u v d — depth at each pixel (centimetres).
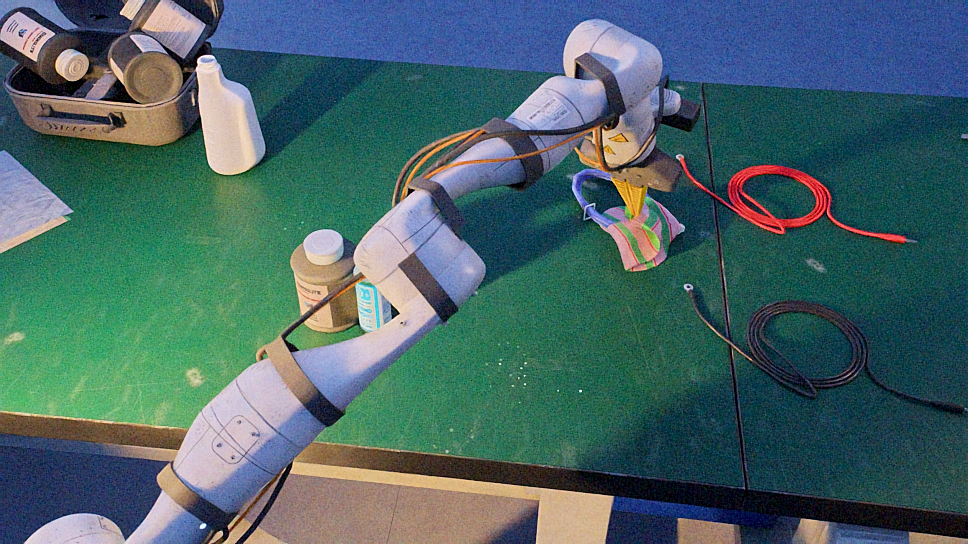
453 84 168.4
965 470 105.6
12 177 145.5
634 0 369.0
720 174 147.9
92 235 135.7
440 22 354.5
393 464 108.9
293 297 126.2
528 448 107.3
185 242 134.7
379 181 146.1
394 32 348.3
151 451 180.9
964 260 132.5
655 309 124.7
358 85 167.9
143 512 192.2
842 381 114.7
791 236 136.4
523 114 89.6
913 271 130.7
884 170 148.8
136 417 110.7
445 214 83.5
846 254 133.4
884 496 102.9
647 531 189.0
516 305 125.2
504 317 123.4
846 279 129.4
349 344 83.6
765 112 161.6
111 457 202.5
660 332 121.5
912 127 158.0
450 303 81.9
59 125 144.3
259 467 80.5
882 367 117.2
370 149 152.7
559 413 111.2
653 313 124.1
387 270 81.4
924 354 118.9
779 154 152.1
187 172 147.5
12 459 202.2
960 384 115.2
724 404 112.4
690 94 166.1
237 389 81.3
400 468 109.3
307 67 172.5
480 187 88.1
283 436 80.6
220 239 135.2
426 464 108.1
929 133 156.7
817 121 159.5
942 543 168.2
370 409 111.6
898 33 347.9
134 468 200.3
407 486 196.8
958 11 360.6
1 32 148.5
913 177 147.4
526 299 126.1
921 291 127.7
